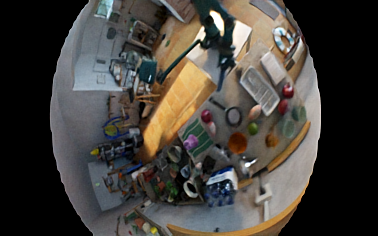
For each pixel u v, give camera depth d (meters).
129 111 2.430
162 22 2.037
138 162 3.822
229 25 0.168
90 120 1.460
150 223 0.387
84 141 1.579
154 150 2.656
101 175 2.589
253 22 0.795
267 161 0.347
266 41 0.748
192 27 1.507
